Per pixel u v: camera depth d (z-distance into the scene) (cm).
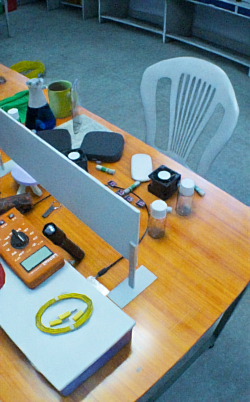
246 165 218.8
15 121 72.6
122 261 75.4
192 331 63.6
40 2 541.3
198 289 70.5
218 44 381.3
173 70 134.6
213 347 134.0
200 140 236.6
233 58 321.4
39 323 55.8
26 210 84.5
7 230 65.7
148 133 152.8
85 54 344.8
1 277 60.9
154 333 63.3
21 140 75.1
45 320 56.3
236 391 119.0
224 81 120.7
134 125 247.6
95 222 67.7
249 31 342.1
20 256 61.5
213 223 83.5
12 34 407.5
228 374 124.7
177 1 348.0
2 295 59.2
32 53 351.6
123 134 108.9
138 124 248.6
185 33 390.3
